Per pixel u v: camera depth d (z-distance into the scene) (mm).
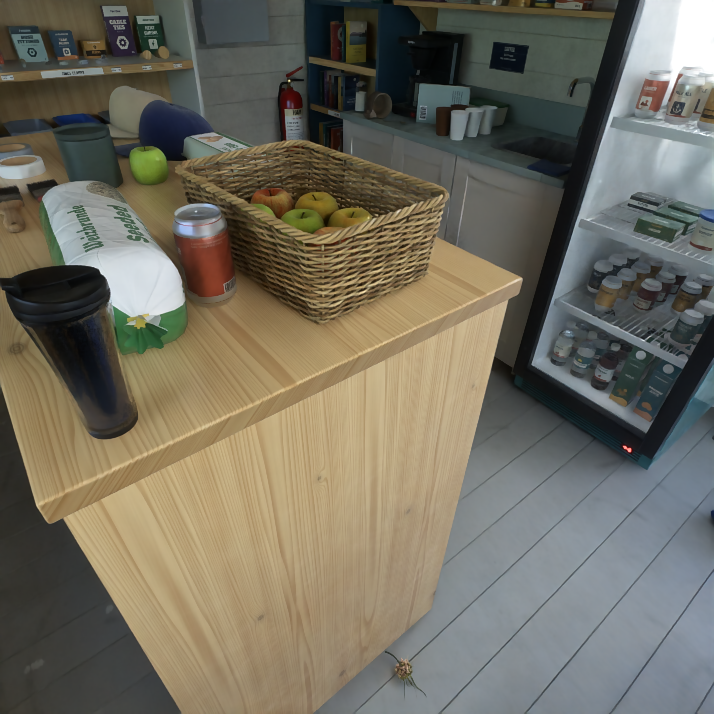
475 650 1301
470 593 1423
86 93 2403
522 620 1365
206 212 594
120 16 2254
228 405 497
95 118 2286
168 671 673
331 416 612
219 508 564
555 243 1677
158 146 1136
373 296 663
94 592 1406
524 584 1447
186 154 1068
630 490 1723
